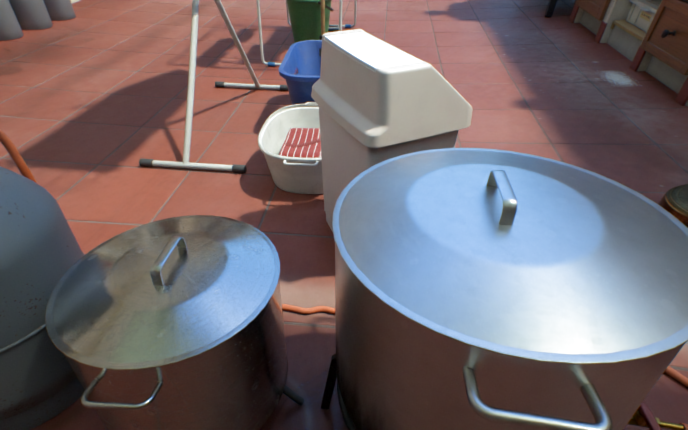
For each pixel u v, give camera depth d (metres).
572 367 0.398
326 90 1.041
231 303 0.618
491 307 0.423
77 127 1.865
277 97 2.161
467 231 0.493
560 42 2.737
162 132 1.839
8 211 0.669
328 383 0.795
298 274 1.140
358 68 0.884
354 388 0.603
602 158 1.609
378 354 0.503
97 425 0.838
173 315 0.594
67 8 3.222
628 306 0.428
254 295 0.636
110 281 0.643
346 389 0.640
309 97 1.717
